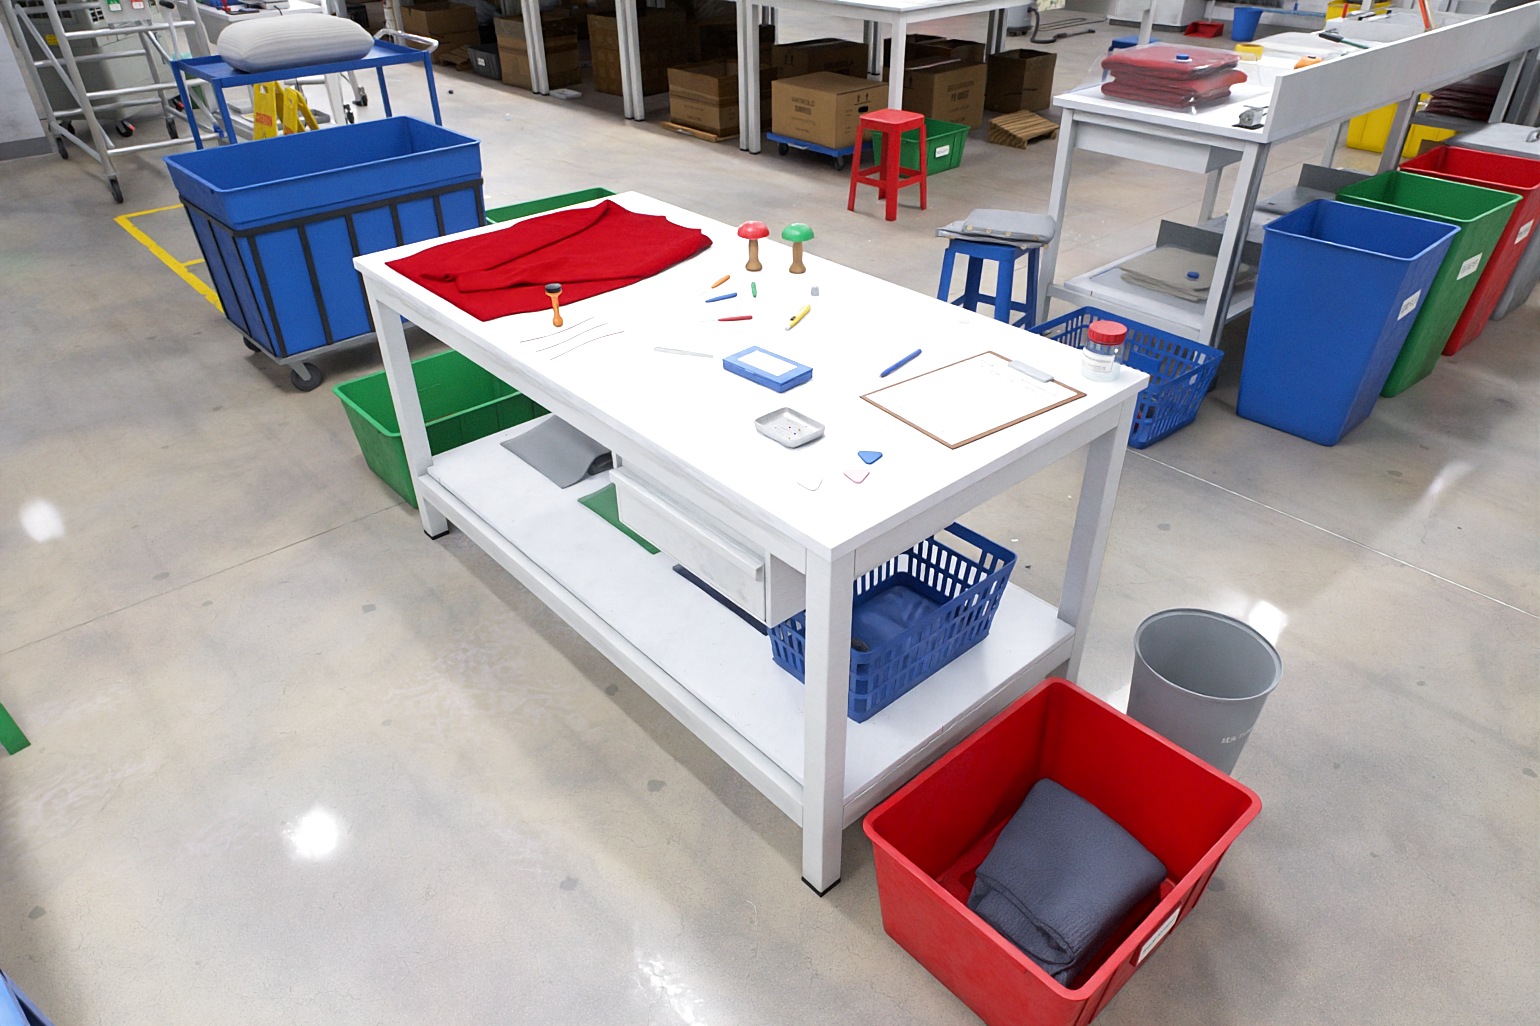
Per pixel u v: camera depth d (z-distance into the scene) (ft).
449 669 7.712
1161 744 5.813
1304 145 20.410
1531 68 14.382
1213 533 9.097
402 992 5.542
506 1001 5.492
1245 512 9.373
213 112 20.698
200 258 15.537
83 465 10.339
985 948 4.957
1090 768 6.266
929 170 18.773
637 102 22.574
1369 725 7.116
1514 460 10.092
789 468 5.119
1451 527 9.132
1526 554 8.778
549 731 7.161
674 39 25.049
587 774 6.825
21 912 5.988
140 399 11.568
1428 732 7.055
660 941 5.781
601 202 8.575
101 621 8.241
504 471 8.728
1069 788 6.446
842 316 6.747
